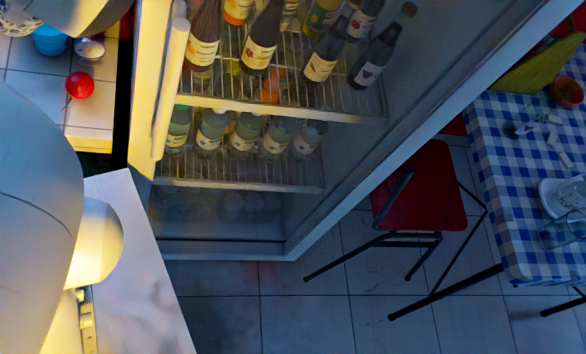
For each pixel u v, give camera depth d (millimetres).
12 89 322
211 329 1720
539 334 2116
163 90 739
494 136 1452
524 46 809
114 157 1869
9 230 271
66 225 308
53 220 296
